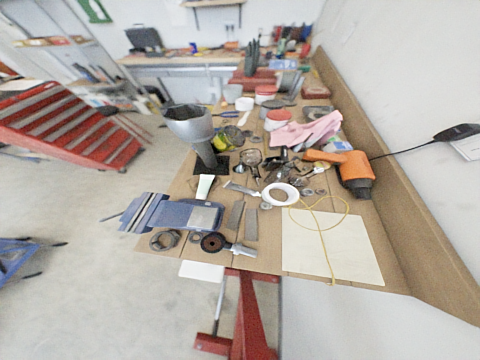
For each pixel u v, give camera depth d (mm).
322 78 829
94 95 2074
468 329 201
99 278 963
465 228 221
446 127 267
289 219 345
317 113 571
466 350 199
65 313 863
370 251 296
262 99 655
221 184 419
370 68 491
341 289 426
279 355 705
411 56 359
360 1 635
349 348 365
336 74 679
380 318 310
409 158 317
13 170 1648
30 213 1293
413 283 254
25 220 1253
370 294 341
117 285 935
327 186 398
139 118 2224
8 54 1882
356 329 357
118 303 879
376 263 284
